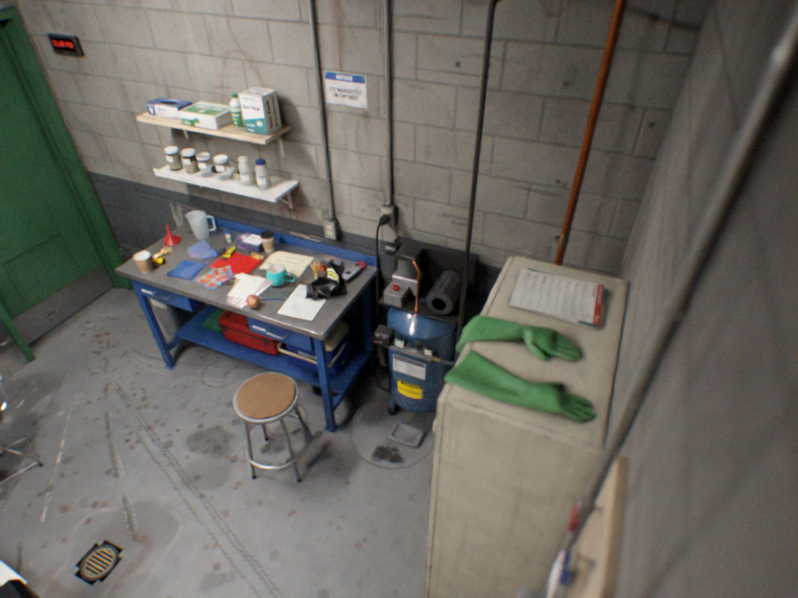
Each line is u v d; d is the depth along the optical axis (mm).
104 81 3234
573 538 1222
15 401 3521
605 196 2335
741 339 491
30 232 3734
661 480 636
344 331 3306
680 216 1069
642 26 1906
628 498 800
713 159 885
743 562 360
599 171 2281
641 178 2224
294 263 3213
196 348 3915
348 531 2780
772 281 454
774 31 709
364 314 3378
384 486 2988
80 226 4082
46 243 3880
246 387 2792
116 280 4472
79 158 3749
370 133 2653
